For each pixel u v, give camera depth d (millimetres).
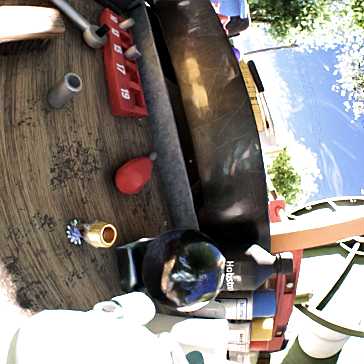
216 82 252
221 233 310
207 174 296
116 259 182
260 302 227
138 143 267
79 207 151
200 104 272
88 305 128
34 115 111
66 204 138
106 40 175
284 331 395
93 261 152
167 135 296
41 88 115
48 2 92
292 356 1223
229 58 232
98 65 191
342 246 1057
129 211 222
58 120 137
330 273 899
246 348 248
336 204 1858
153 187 289
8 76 80
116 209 200
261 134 379
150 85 286
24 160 102
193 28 237
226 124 264
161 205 304
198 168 300
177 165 301
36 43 90
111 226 126
